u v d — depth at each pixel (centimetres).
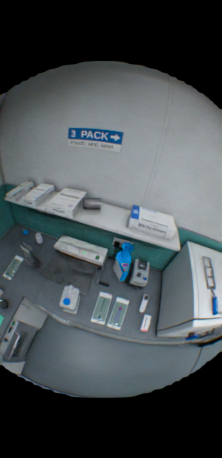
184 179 57.8
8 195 71.5
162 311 75.0
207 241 74.5
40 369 77.4
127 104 41.8
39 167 78.2
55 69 20.6
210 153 42.8
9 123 56.7
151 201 72.6
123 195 75.8
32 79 25.4
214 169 46.9
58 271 92.4
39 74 21.0
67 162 71.4
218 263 65.1
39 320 113.1
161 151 53.1
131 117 46.2
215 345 86.8
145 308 82.8
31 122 56.3
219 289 50.8
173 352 107.5
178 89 24.5
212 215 63.0
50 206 66.2
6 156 77.4
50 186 81.6
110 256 114.4
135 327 72.1
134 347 120.8
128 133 52.3
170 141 48.2
